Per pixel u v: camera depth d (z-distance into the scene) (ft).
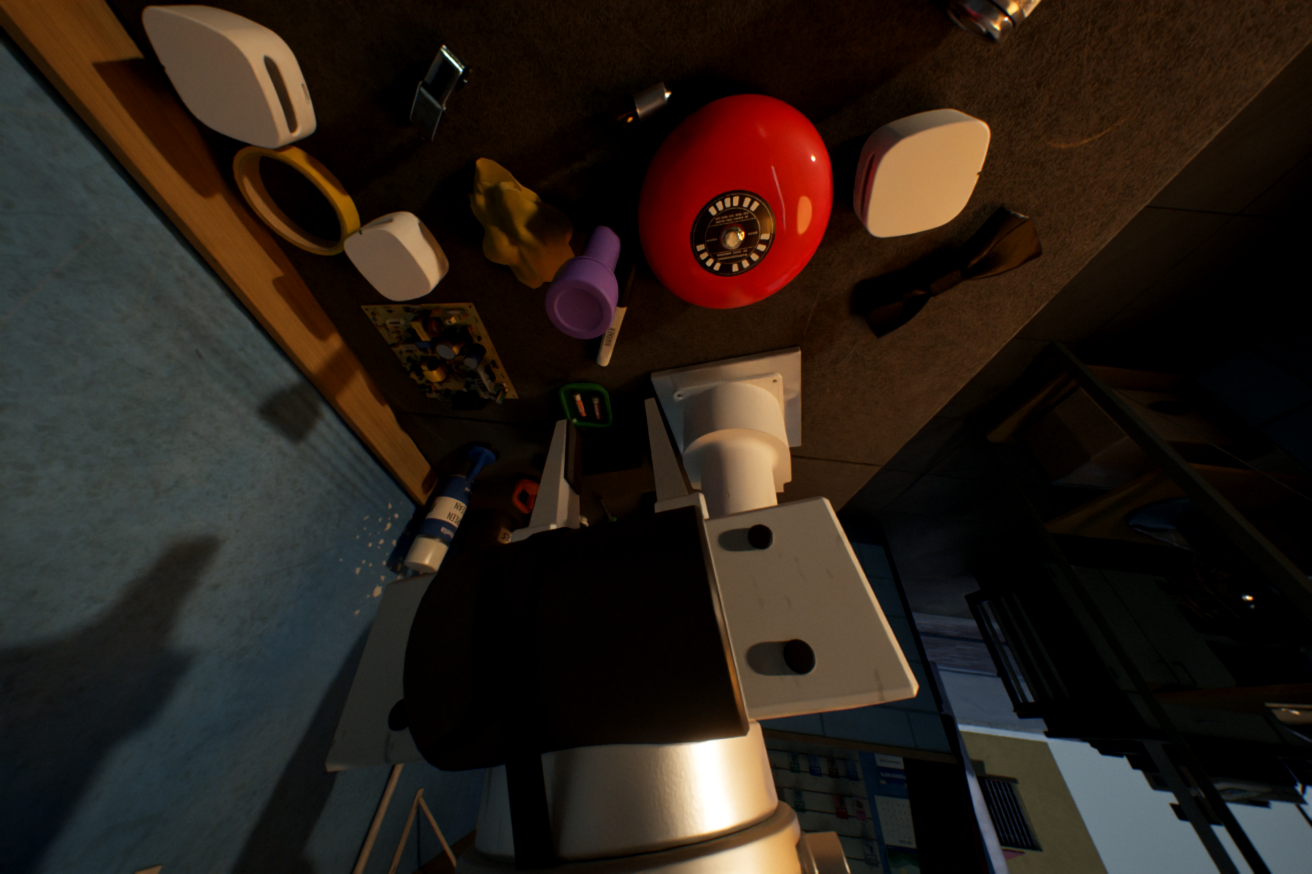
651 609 0.226
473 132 0.941
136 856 1.121
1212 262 3.289
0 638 0.833
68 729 0.952
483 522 2.578
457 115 0.917
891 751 5.126
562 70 0.834
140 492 1.039
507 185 0.969
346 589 1.829
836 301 1.185
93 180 0.893
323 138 0.986
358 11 0.796
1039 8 0.698
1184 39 0.708
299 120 0.896
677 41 0.780
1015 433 4.596
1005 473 4.375
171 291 1.057
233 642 1.330
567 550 0.274
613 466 1.946
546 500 0.458
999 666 7.759
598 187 1.006
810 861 0.246
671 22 0.761
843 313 1.214
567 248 1.097
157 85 0.924
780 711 0.236
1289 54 0.709
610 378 1.548
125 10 0.833
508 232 1.029
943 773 5.354
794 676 0.242
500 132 0.935
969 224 0.982
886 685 0.229
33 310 0.829
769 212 0.844
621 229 1.084
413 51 0.836
